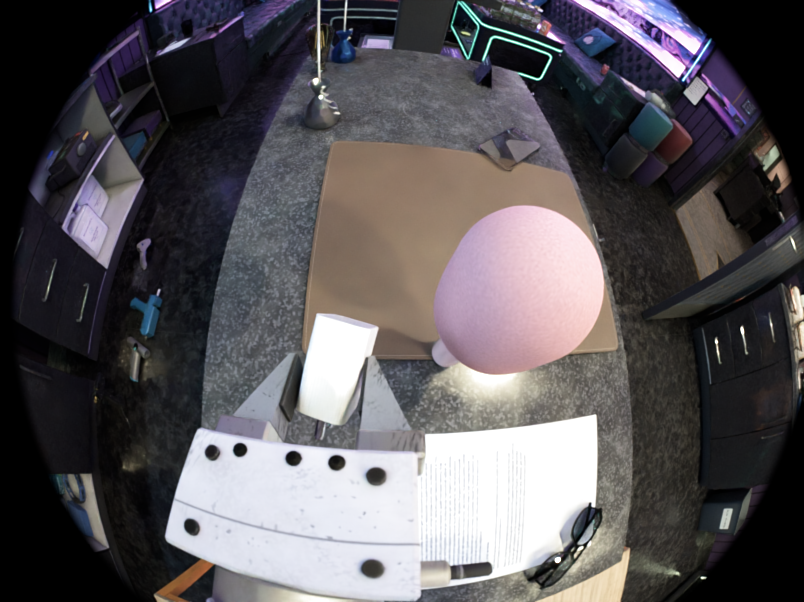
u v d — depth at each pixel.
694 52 0.877
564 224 0.141
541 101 1.968
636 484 1.015
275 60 1.740
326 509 0.070
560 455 0.328
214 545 0.053
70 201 0.543
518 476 0.313
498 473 0.312
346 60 0.553
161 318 0.977
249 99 1.507
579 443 0.336
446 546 0.272
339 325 0.132
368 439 0.107
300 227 0.384
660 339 1.323
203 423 0.279
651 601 0.681
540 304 0.132
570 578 0.259
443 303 0.187
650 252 1.548
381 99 0.512
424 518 0.283
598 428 0.347
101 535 0.420
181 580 0.346
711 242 1.888
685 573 0.741
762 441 0.590
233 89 1.285
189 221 1.146
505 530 0.286
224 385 0.300
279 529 0.063
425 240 0.401
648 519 0.943
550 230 0.136
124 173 0.964
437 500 0.293
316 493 0.074
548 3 2.466
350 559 0.058
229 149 1.326
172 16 0.787
